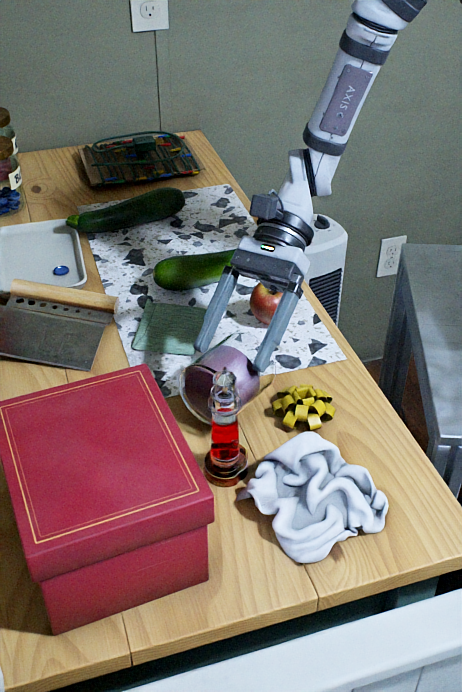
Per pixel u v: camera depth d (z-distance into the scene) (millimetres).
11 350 1003
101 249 1218
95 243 1231
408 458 877
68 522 644
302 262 891
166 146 1467
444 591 1321
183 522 671
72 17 1379
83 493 669
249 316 1082
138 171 1386
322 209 1808
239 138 1628
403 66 1644
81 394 766
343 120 870
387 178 1812
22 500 662
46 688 687
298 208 902
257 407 941
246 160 1666
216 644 810
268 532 797
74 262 1183
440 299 1094
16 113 1452
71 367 993
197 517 675
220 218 1294
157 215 1261
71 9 1370
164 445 713
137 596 719
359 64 828
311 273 1612
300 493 823
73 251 1207
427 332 1035
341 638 705
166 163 1411
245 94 1572
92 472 687
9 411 747
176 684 671
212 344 1034
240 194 1363
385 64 1628
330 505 797
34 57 1401
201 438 901
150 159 1396
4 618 720
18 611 726
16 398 762
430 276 1139
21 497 665
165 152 1447
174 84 1513
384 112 1699
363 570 762
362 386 972
